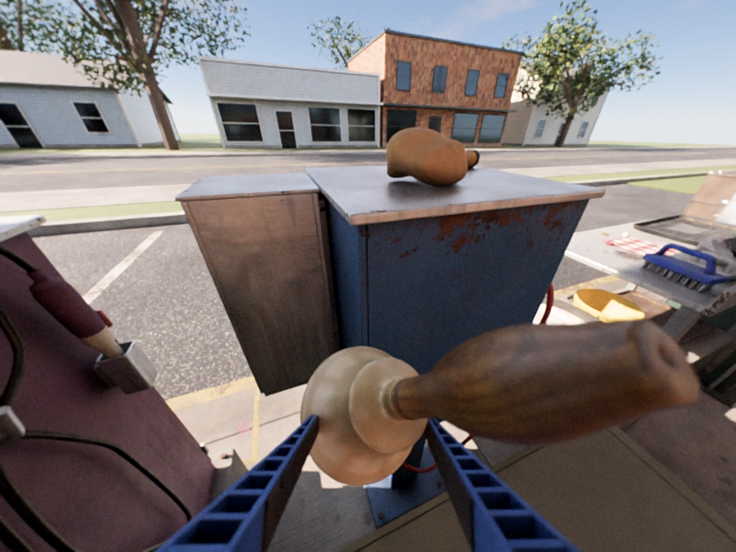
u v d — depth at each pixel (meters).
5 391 0.277
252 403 1.233
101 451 0.431
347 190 0.312
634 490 0.266
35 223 0.383
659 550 0.228
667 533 0.237
